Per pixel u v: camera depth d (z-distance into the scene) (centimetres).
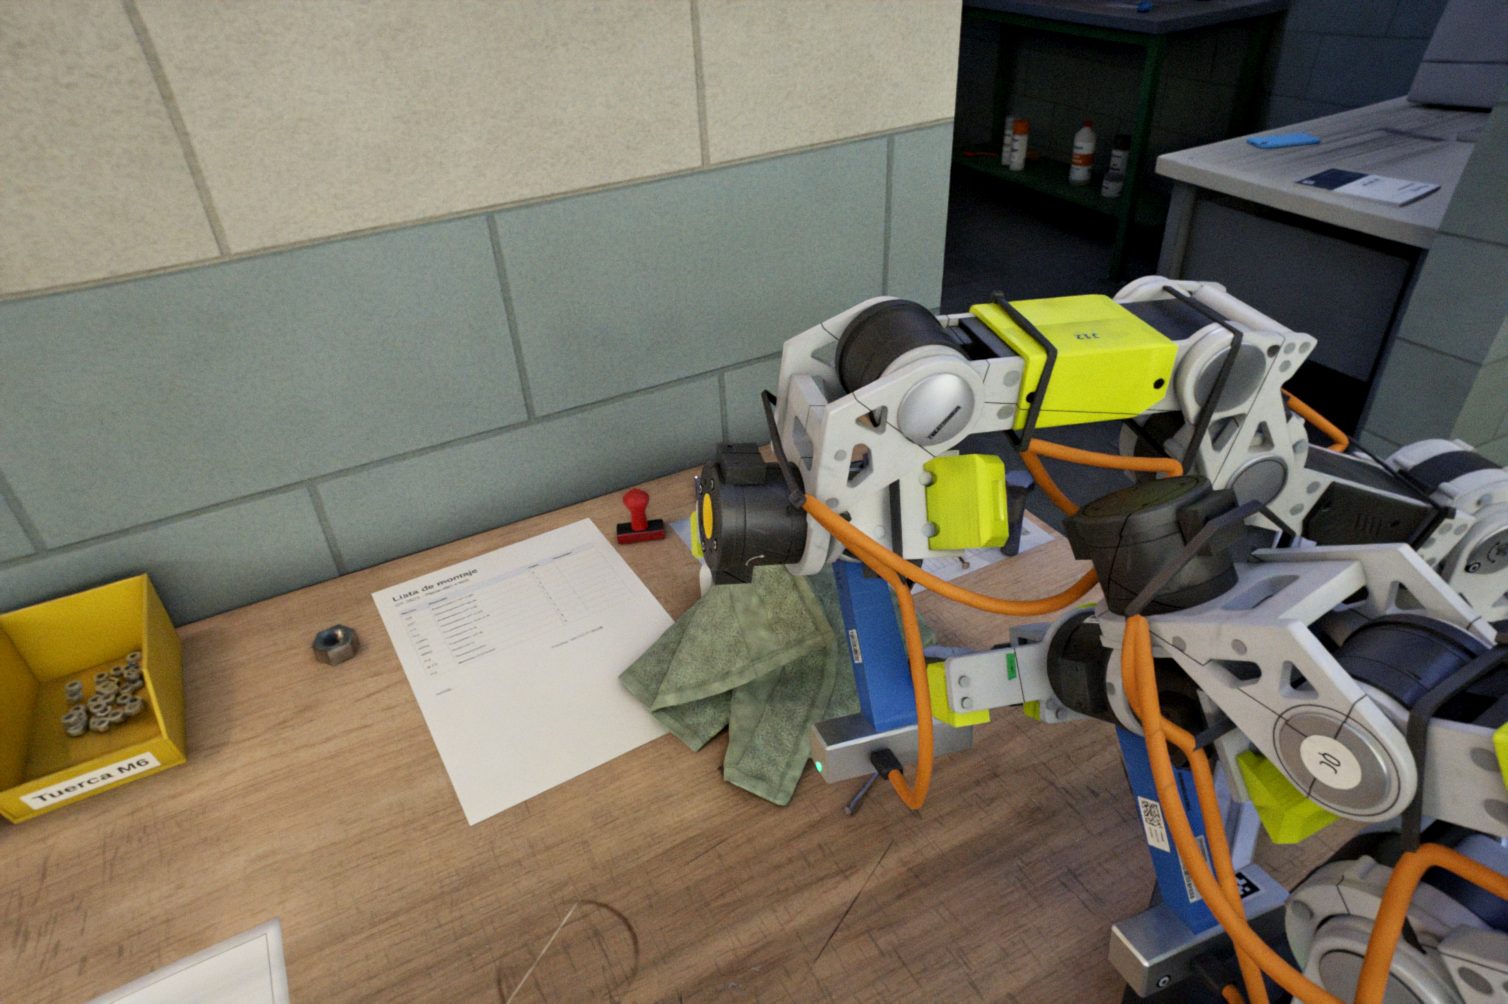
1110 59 405.0
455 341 84.6
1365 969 34.2
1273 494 51.6
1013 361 44.7
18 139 64.8
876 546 43.6
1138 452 54.2
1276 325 47.6
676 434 100.1
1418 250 227.1
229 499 82.3
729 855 62.9
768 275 96.0
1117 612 42.5
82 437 74.8
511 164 79.6
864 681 54.0
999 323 47.6
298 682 78.5
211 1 65.6
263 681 78.8
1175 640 38.5
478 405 88.4
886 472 45.3
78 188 67.2
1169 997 50.3
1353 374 209.6
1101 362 45.4
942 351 43.6
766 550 48.0
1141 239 361.2
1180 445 51.1
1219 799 60.9
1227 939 46.7
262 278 75.2
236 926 60.6
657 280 90.6
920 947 57.1
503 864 63.3
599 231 85.7
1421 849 33.2
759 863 62.3
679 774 68.5
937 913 58.8
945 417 44.1
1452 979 35.4
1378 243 232.3
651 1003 55.2
